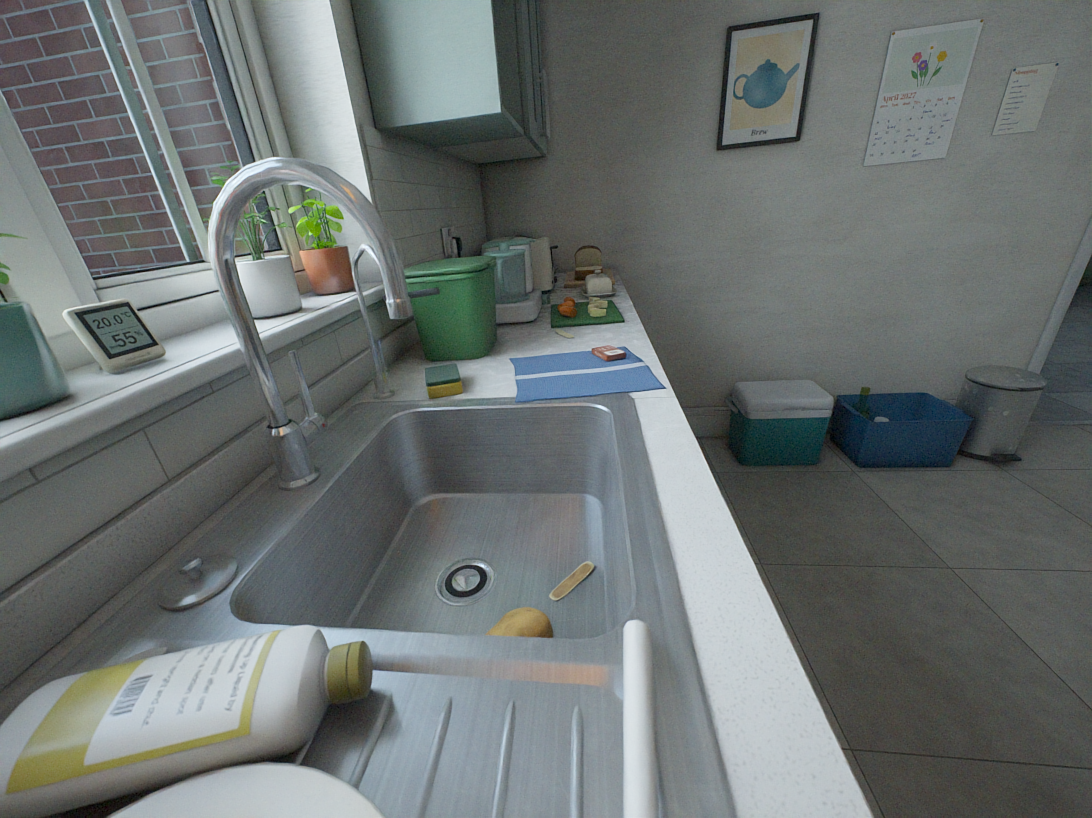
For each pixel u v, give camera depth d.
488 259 0.993
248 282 0.719
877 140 1.773
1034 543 1.543
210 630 0.374
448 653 0.333
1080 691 1.107
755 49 1.692
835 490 1.903
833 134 1.788
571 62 1.794
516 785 0.259
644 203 1.981
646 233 2.033
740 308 2.123
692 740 0.265
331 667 0.292
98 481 0.423
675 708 0.283
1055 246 1.858
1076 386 2.548
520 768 0.266
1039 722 1.054
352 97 0.924
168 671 0.290
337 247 0.909
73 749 0.252
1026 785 0.951
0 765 0.248
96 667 0.351
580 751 0.269
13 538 0.360
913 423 1.900
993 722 1.063
